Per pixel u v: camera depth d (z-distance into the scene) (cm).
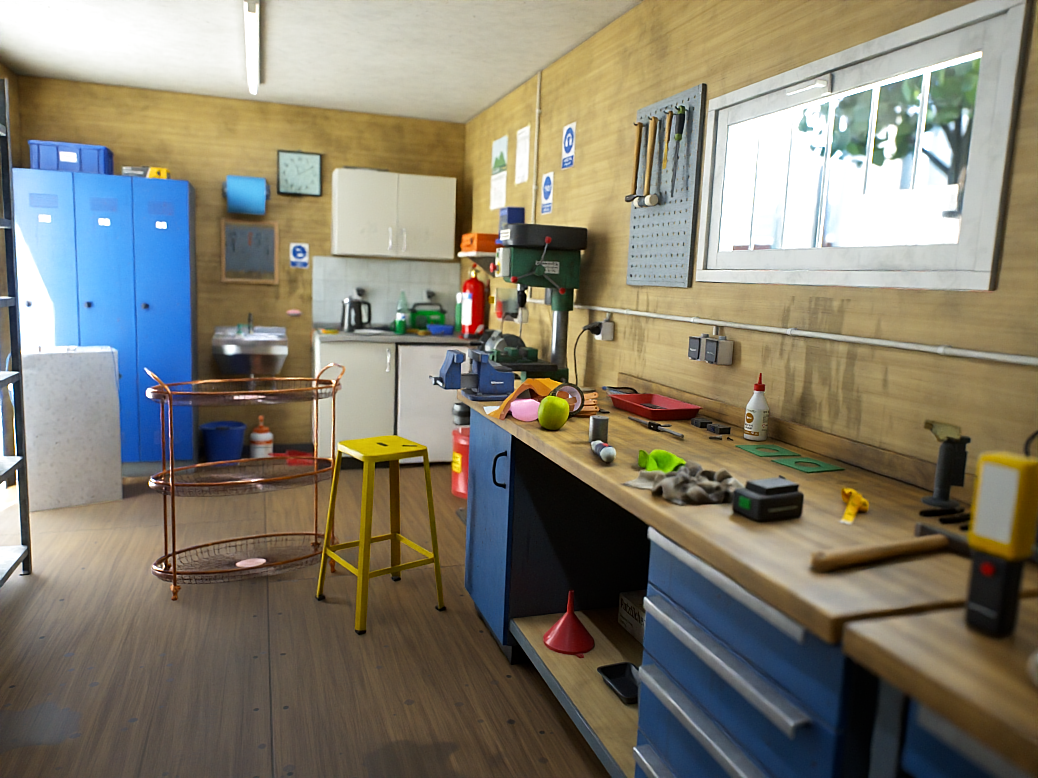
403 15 319.3
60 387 389.0
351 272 529.1
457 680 243.6
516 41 348.0
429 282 548.0
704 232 250.2
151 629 268.9
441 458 511.5
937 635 94.9
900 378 175.7
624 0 291.8
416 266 543.2
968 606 97.6
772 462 185.7
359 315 503.4
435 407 504.8
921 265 170.1
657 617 146.0
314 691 233.8
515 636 243.9
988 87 154.3
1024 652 91.3
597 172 331.6
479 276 509.1
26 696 224.7
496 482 245.6
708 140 247.6
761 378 211.1
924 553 124.8
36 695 225.4
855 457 185.0
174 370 455.2
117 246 435.7
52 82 456.6
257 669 245.2
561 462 187.7
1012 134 149.0
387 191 498.5
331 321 529.6
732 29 236.9
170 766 196.1
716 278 243.8
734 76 236.1
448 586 316.9
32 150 425.3
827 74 196.1
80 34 365.4
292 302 520.3
